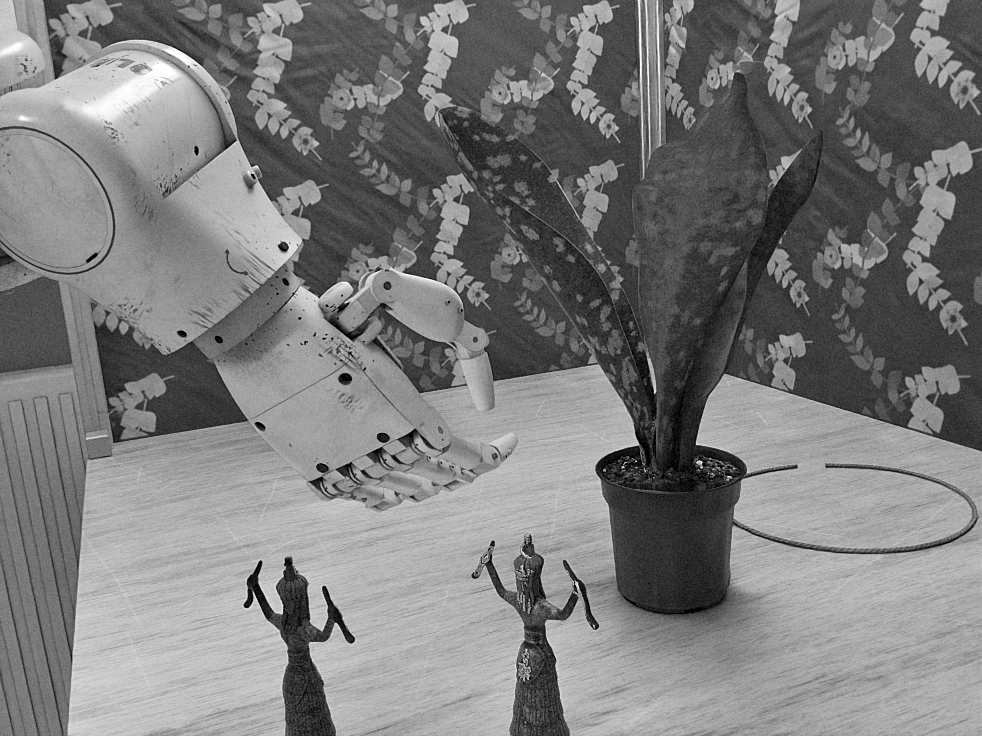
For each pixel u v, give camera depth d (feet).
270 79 3.626
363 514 2.722
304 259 3.820
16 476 4.170
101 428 3.532
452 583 2.234
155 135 1.125
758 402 3.643
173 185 1.158
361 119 3.802
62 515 4.272
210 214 1.164
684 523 1.933
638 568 2.009
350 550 2.468
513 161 2.174
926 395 3.085
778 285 3.711
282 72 3.639
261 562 1.563
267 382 1.310
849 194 3.277
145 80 1.165
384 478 1.450
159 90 1.170
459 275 4.113
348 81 3.750
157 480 3.154
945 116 2.849
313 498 2.884
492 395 1.416
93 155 1.033
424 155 3.940
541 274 2.131
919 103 2.933
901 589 2.052
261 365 1.295
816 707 1.641
